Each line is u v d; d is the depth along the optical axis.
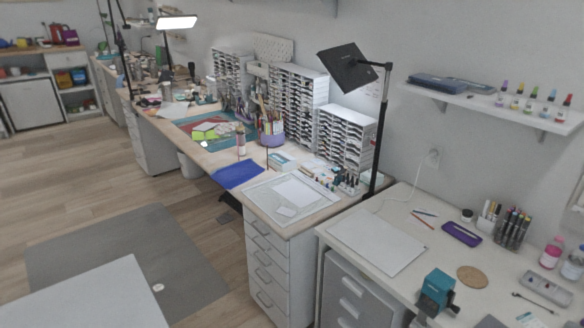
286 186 1.698
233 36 2.623
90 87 4.256
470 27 1.300
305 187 1.693
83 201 2.846
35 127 4.111
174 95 2.865
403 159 1.732
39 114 4.007
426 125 1.572
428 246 1.343
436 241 1.369
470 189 1.501
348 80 1.403
